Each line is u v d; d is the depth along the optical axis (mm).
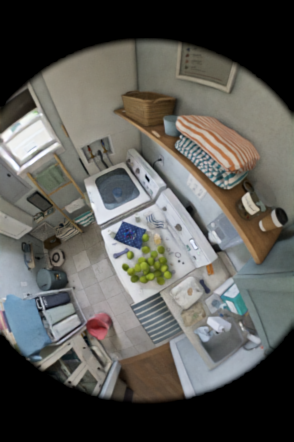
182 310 742
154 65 381
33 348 352
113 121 897
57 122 674
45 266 1586
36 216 1254
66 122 676
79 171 1275
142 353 1155
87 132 867
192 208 1016
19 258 1090
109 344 1217
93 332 1134
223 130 322
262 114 198
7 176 686
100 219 1033
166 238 978
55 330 740
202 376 419
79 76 396
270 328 179
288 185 243
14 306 471
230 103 277
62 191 1357
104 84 543
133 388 776
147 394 691
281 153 218
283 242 250
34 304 695
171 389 736
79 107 626
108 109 766
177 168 937
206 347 682
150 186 1086
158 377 908
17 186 852
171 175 1084
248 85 156
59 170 1078
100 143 1112
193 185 853
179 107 525
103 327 1340
